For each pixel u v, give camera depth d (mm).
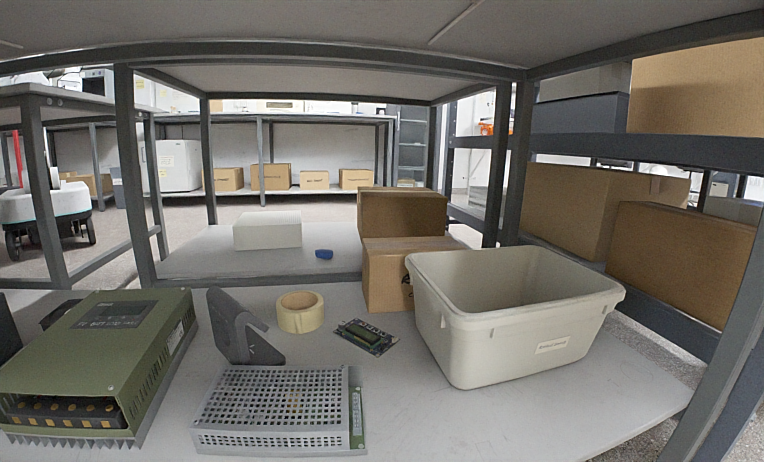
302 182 2994
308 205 2953
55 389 254
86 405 285
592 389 426
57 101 679
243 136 3276
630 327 953
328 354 518
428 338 517
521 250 649
